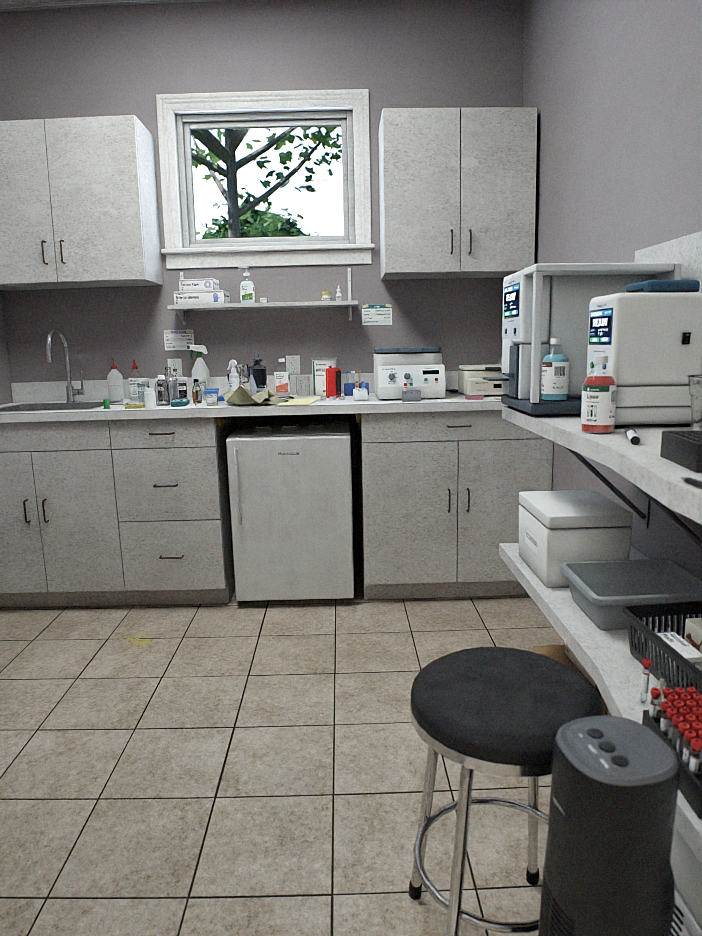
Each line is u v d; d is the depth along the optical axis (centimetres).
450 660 116.6
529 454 267.0
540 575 168.8
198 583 275.5
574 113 230.4
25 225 271.9
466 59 289.3
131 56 286.4
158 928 122.8
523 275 165.2
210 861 139.9
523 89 291.3
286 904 128.3
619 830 72.0
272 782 166.2
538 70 268.7
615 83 195.2
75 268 275.9
